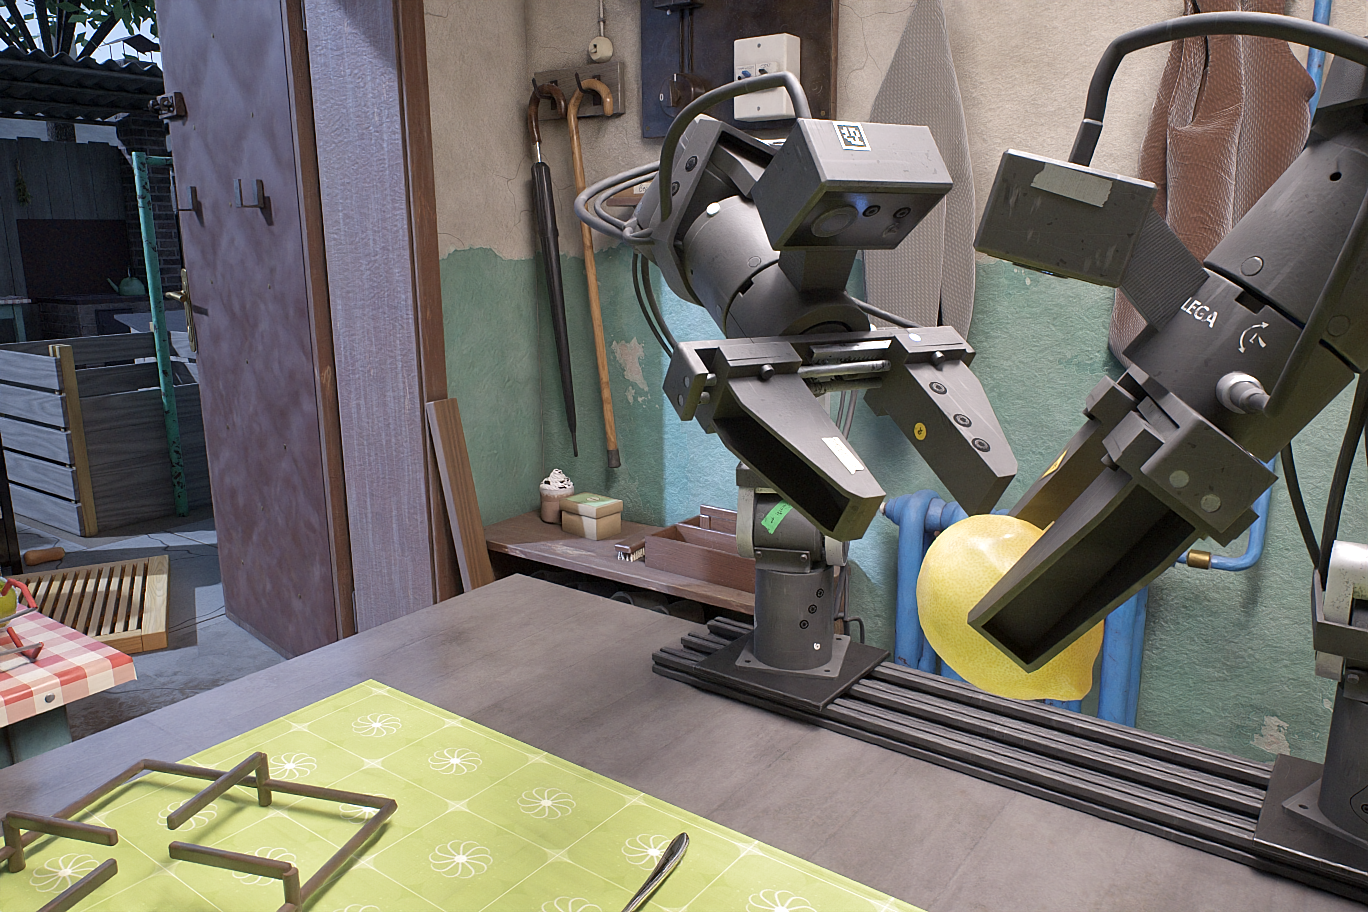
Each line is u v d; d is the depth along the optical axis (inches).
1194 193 57.76
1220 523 10.31
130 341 189.16
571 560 84.34
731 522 85.75
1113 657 64.40
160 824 26.93
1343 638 23.34
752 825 26.71
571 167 92.31
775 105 75.02
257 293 99.36
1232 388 11.30
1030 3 66.69
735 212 18.53
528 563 98.34
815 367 16.75
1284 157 56.14
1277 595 64.46
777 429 14.93
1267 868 24.55
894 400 17.49
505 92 91.37
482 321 92.30
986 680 13.36
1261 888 24.00
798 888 24.07
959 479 16.24
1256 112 56.86
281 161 90.77
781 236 15.85
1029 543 13.43
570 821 26.89
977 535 13.63
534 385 98.96
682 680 35.16
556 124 92.42
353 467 94.62
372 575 95.97
